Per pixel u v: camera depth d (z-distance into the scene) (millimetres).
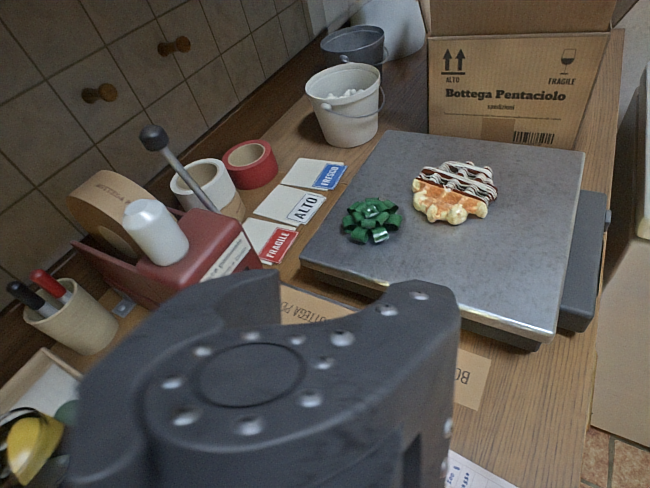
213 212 453
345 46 906
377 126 757
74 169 527
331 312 407
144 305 548
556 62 519
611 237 722
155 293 461
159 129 417
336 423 65
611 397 927
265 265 577
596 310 427
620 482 1002
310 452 63
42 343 536
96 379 76
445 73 595
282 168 744
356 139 728
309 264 473
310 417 65
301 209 643
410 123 762
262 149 732
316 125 831
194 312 107
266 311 152
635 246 595
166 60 609
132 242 443
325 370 79
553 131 591
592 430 1095
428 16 562
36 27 449
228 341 91
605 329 763
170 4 591
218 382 75
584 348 402
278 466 61
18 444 295
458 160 538
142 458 60
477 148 548
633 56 890
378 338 91
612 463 1035
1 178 456
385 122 783
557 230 422
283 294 437
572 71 518
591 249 423
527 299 373
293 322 408
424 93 832
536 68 535
